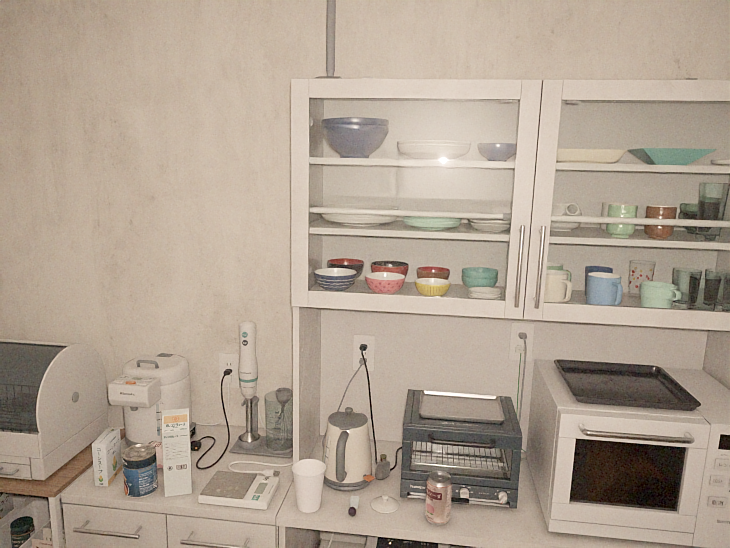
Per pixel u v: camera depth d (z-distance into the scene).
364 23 1.658
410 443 1.507
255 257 1.841
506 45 1.618
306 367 1.651
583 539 1.403
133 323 1.946
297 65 1.707
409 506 1.522
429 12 1.629
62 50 1.795
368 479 1.567
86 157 1.853
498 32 1.615
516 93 1.330
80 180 1.871
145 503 1.510
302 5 1.672
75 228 1.907
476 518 1.477
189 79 1.759
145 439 1.740
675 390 1.479
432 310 1.457
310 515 1.473
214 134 1.781
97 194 1.873
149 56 1.762
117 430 1.636
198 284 1.886
